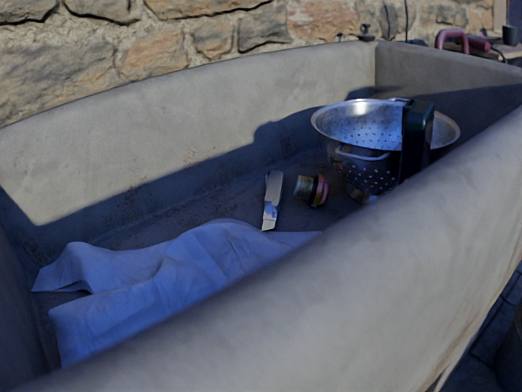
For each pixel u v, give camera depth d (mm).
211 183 644
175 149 574
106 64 546
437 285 190
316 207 581
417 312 185
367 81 810
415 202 180
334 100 763
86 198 504
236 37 679
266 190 595
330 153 531
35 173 438
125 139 513
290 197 613
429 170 209
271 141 696
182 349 112
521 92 547
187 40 623
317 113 602
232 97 605
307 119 734
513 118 292
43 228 471
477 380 837
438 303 209
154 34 580
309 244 157
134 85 504
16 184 423
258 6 680
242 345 117
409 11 994
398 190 191
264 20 699
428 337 232
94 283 418
